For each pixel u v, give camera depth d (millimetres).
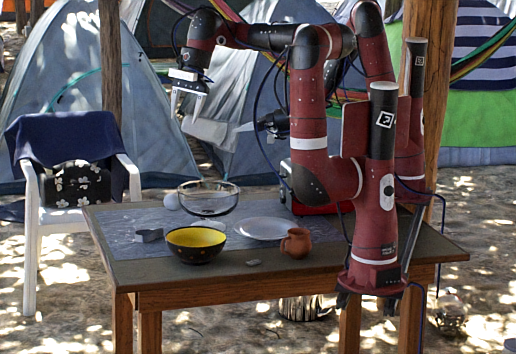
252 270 3111
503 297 4843
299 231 3239
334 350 4237
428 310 4626
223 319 4504
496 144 7189
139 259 3179
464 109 7205
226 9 5822
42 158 4811
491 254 5405
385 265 2877
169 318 4502
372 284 2874
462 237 5660
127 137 6420
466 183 6682
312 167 2766
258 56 6688
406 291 3419
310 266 3156
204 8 2989
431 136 4316
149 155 6405
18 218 5753
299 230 3239
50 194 4652
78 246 5365
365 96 6236
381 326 4454
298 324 4471
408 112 2896
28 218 4414
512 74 7354
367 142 2829
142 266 3122
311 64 2719
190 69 2986
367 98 6244
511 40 7460
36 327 4388
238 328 4415
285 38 2942
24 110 6311
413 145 3698
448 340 4370
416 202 3702
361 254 2880
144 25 11115
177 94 3028
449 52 4248
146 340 3145
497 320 4593
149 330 3139
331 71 3633
